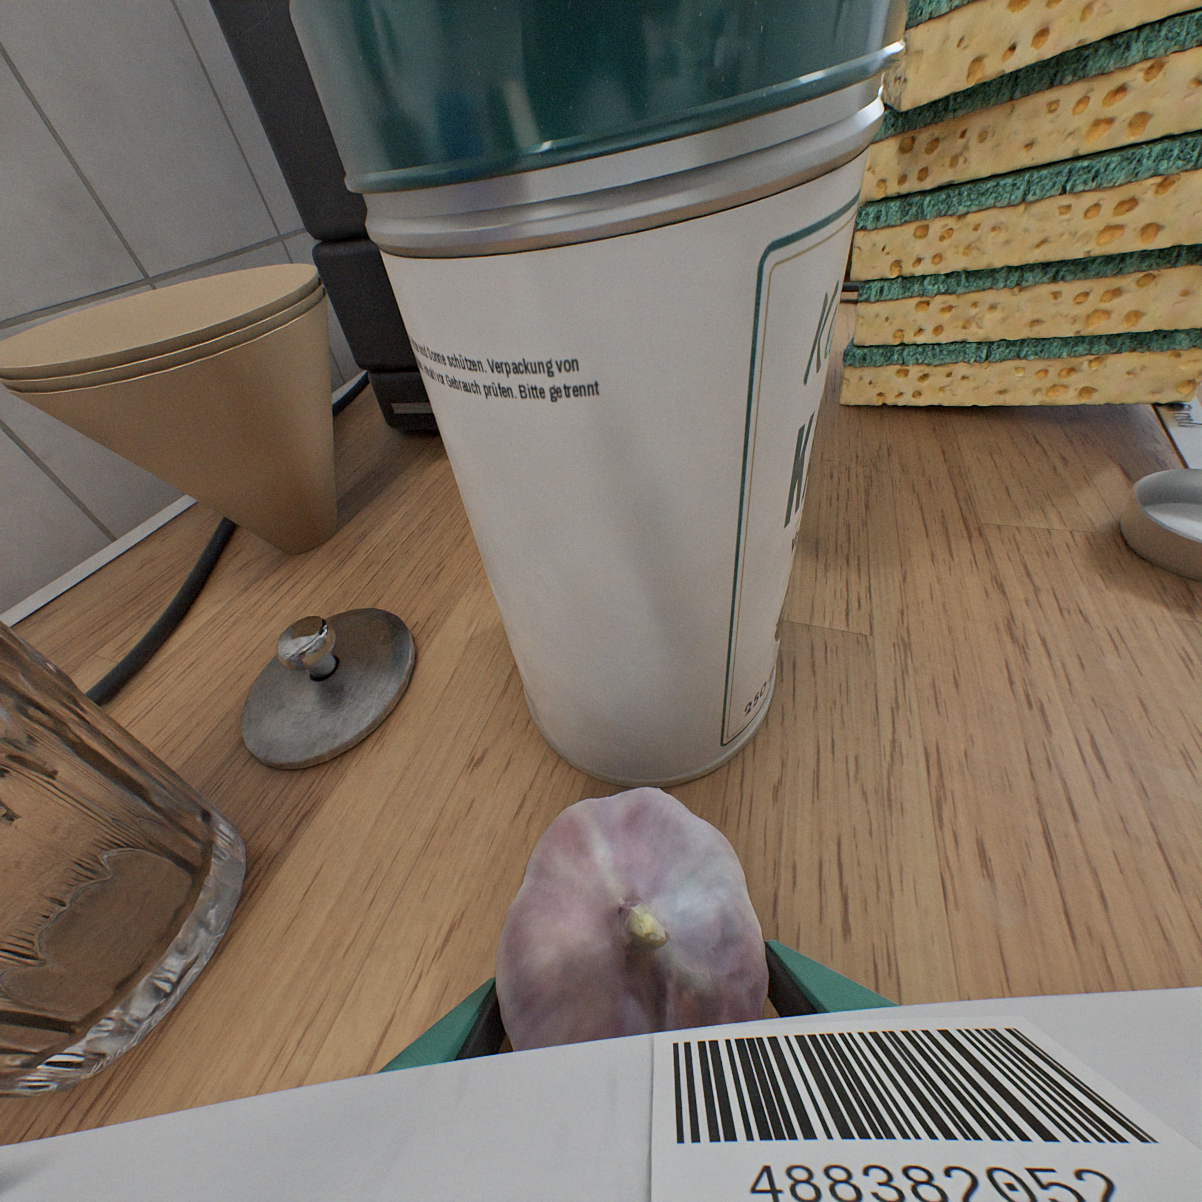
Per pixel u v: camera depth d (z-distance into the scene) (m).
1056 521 0.192
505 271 0.065
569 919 0.088
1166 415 0.204
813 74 0.056
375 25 0.054
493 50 0.051
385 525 0.266
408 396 0.312
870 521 0.209
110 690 0.203
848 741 0.145
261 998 0.125
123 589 0.263
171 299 0.240
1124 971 0.105
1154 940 0.108
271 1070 0.115
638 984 0.080
